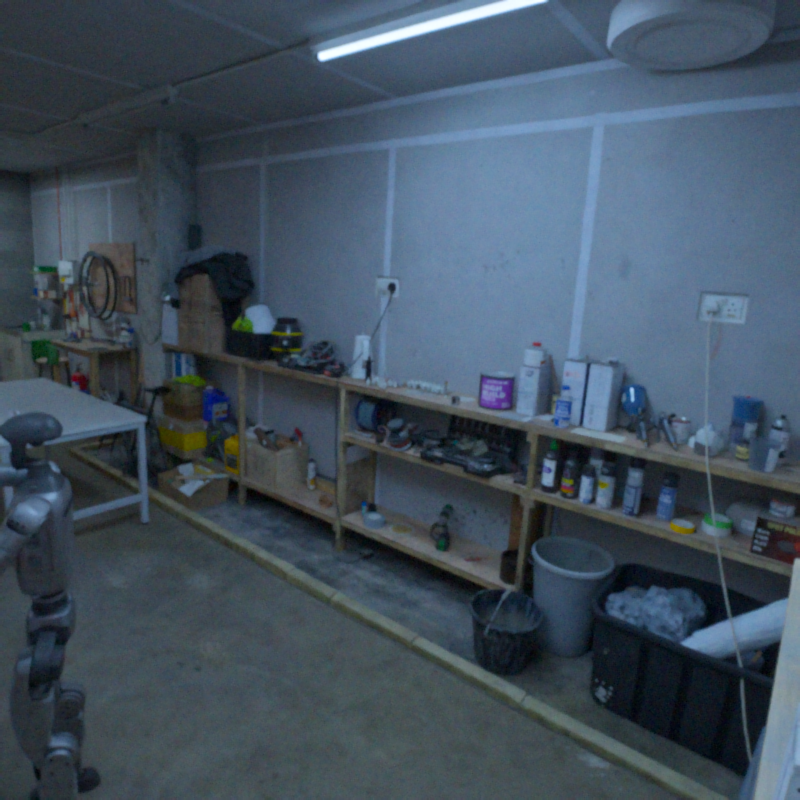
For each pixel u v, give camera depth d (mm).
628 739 2091
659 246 2369
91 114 3663
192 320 3986
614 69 2383
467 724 2163
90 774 1778
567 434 2401
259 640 2592
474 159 2861
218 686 2284
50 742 1479
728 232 2201
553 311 2705
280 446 3952
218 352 4039
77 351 5239
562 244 2633
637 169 2382
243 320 3907
